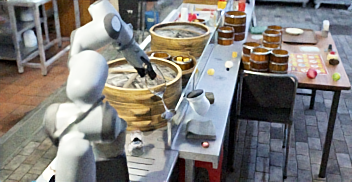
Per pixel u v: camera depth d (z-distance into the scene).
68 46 5.365
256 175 3.102
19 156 3.326
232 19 3.215
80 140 1.122
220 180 2.942
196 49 2.932
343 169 3.173
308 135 3.629
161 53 2.826
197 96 2.087
